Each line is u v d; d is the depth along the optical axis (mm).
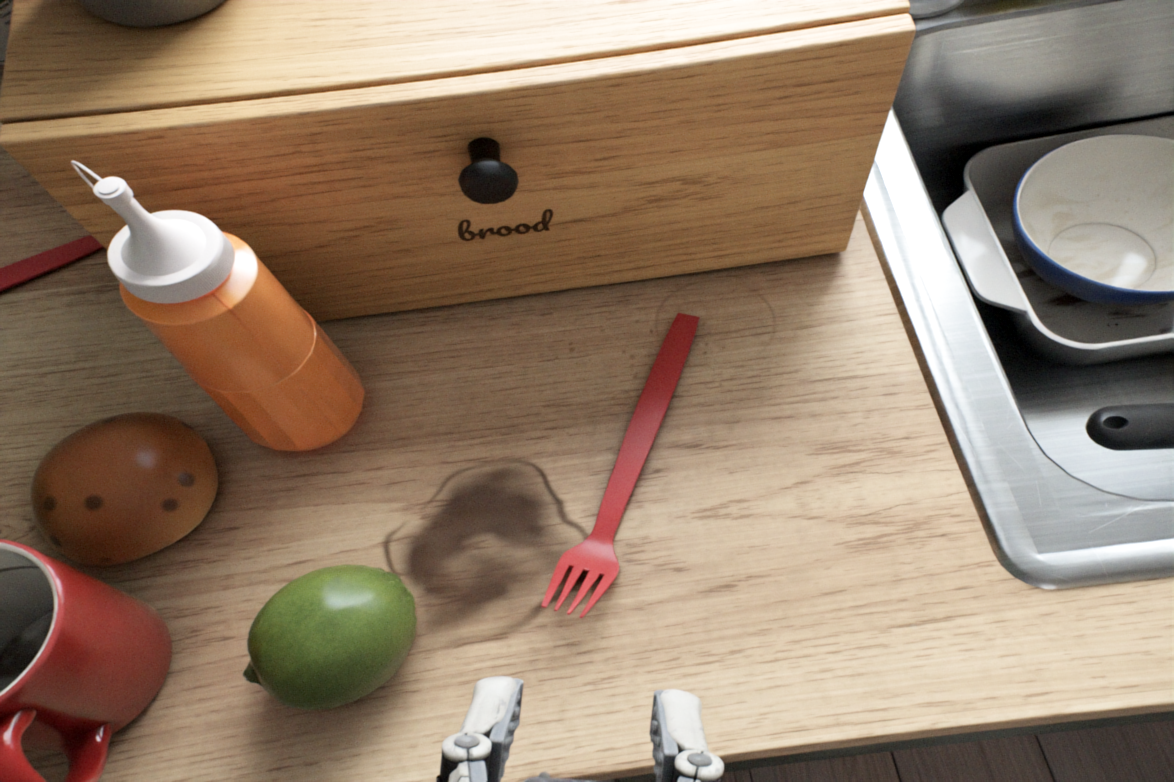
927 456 489
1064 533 463
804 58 407
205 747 440
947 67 664
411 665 451
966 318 525
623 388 518
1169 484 651
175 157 414
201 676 455
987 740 1271
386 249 489
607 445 501
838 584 459
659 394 508
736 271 552
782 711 433
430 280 520
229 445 514
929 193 777
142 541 464
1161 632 442
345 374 484
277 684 404
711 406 509
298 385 448
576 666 447
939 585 456
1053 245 734
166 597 475
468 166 411
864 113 443
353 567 428
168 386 534
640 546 473
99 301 564
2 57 654
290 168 427
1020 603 451
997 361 513
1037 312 715
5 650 459
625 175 460
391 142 420
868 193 569
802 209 505
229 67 411
